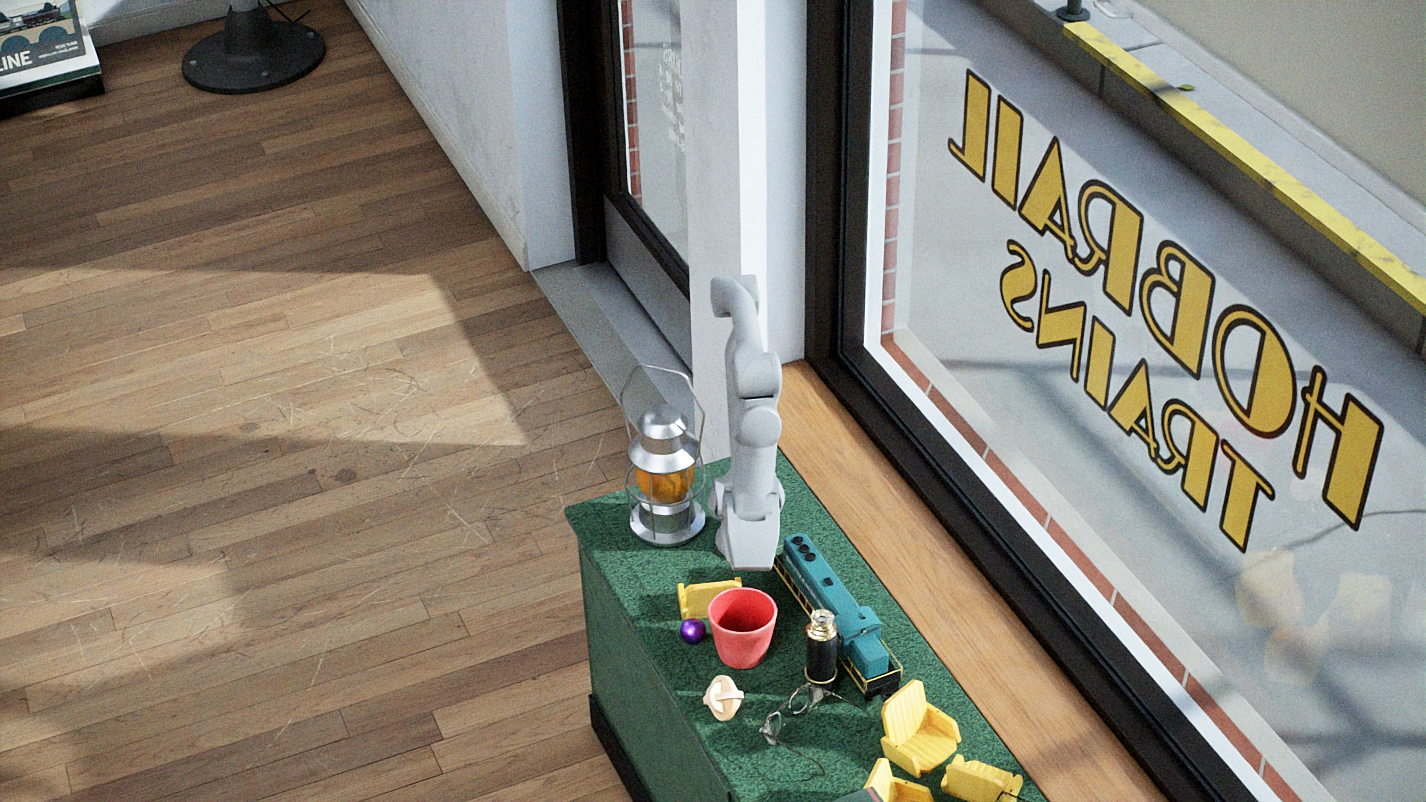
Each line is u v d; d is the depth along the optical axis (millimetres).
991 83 5637
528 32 4461
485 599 3897
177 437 4351
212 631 3831
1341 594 3839
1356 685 3629
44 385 4527
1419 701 3586
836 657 2948
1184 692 2899
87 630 3835
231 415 4414
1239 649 3723
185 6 6083
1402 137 1809
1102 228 4979
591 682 3532
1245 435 4268
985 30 5924
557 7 4445
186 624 3848
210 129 5537
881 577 3092
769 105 3210
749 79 3160
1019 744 2792
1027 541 3125
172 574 3971
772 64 3162
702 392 3803
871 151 3365
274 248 4994
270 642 3804
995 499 3212
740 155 3245
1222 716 2855
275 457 4284
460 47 4916
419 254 4949
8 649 3790
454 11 4872
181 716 3639
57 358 4617
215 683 3711
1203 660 2957
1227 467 4179
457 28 4891
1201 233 4954
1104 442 4260
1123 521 4043
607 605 3207
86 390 4507
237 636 3819
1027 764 2760
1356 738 3517
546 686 3696
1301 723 3555
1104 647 2922
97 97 5738
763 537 2836
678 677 2922
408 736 3594
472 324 4687
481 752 3559
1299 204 4788
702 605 2998
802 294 3492
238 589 3932
